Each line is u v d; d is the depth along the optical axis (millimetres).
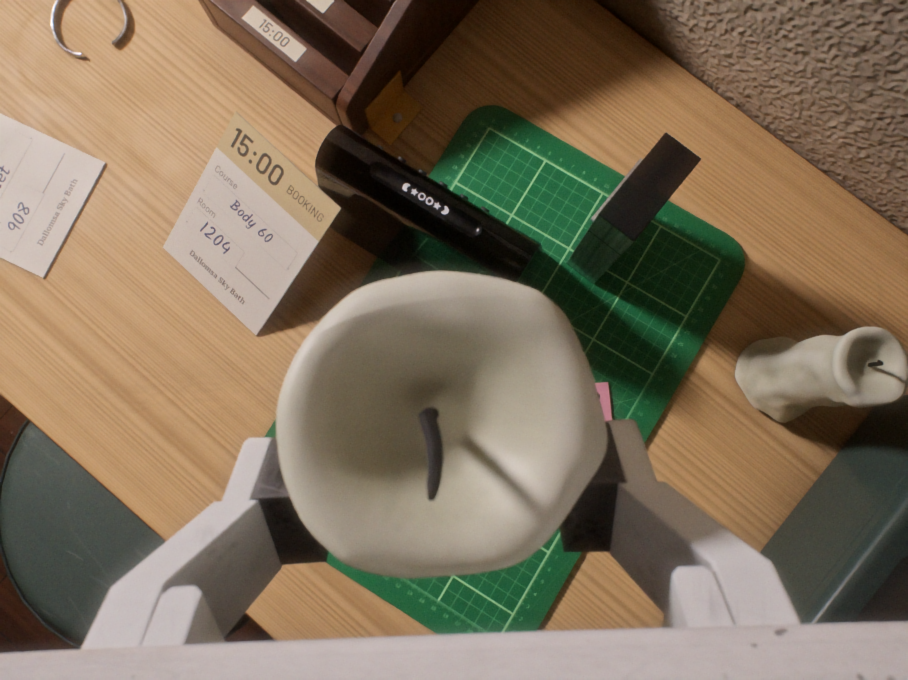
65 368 495
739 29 446
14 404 494
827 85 435
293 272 467
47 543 724
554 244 493
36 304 500
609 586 470
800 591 396
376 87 471
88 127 514
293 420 89
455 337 92
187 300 498
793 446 477
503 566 89
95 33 522
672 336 484
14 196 507
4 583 1248
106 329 497
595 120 506
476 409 96
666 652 74
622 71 509
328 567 476
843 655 72
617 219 375
